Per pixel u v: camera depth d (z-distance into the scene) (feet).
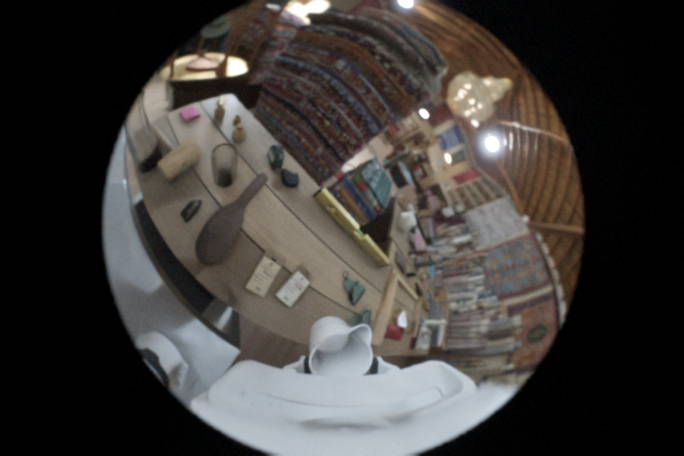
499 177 9.900
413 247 3.709
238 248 0.787
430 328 3.090
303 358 0.325
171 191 0.442
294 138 3.092
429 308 3.677
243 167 0.949
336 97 1.987
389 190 3.973
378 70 1.364
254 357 1.854
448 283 7.832
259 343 2.149
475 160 15.456
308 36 0.904
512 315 3.004
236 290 0.679
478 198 12.443
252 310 0.702
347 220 1.494
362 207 3.413
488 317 4.176
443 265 9.066
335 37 0.924
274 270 0.916
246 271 0.779
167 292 0.387
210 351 0.451
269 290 0.837
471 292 5.976
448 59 4.763
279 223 1.087
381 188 3.551
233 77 1.031
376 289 1.722
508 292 4.359
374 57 1.168
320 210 1.461
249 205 0.931
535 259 3.176
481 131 9.949
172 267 1.037
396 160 11.248
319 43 1.075
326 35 0.891
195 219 0.586
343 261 1.482
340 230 1.582
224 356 0.520
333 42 1.034
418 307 2.677
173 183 0.456
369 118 2.129
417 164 21.990
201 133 0.634
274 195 1.121
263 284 0.819
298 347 2.758
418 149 15.419
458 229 11.240
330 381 0.195
